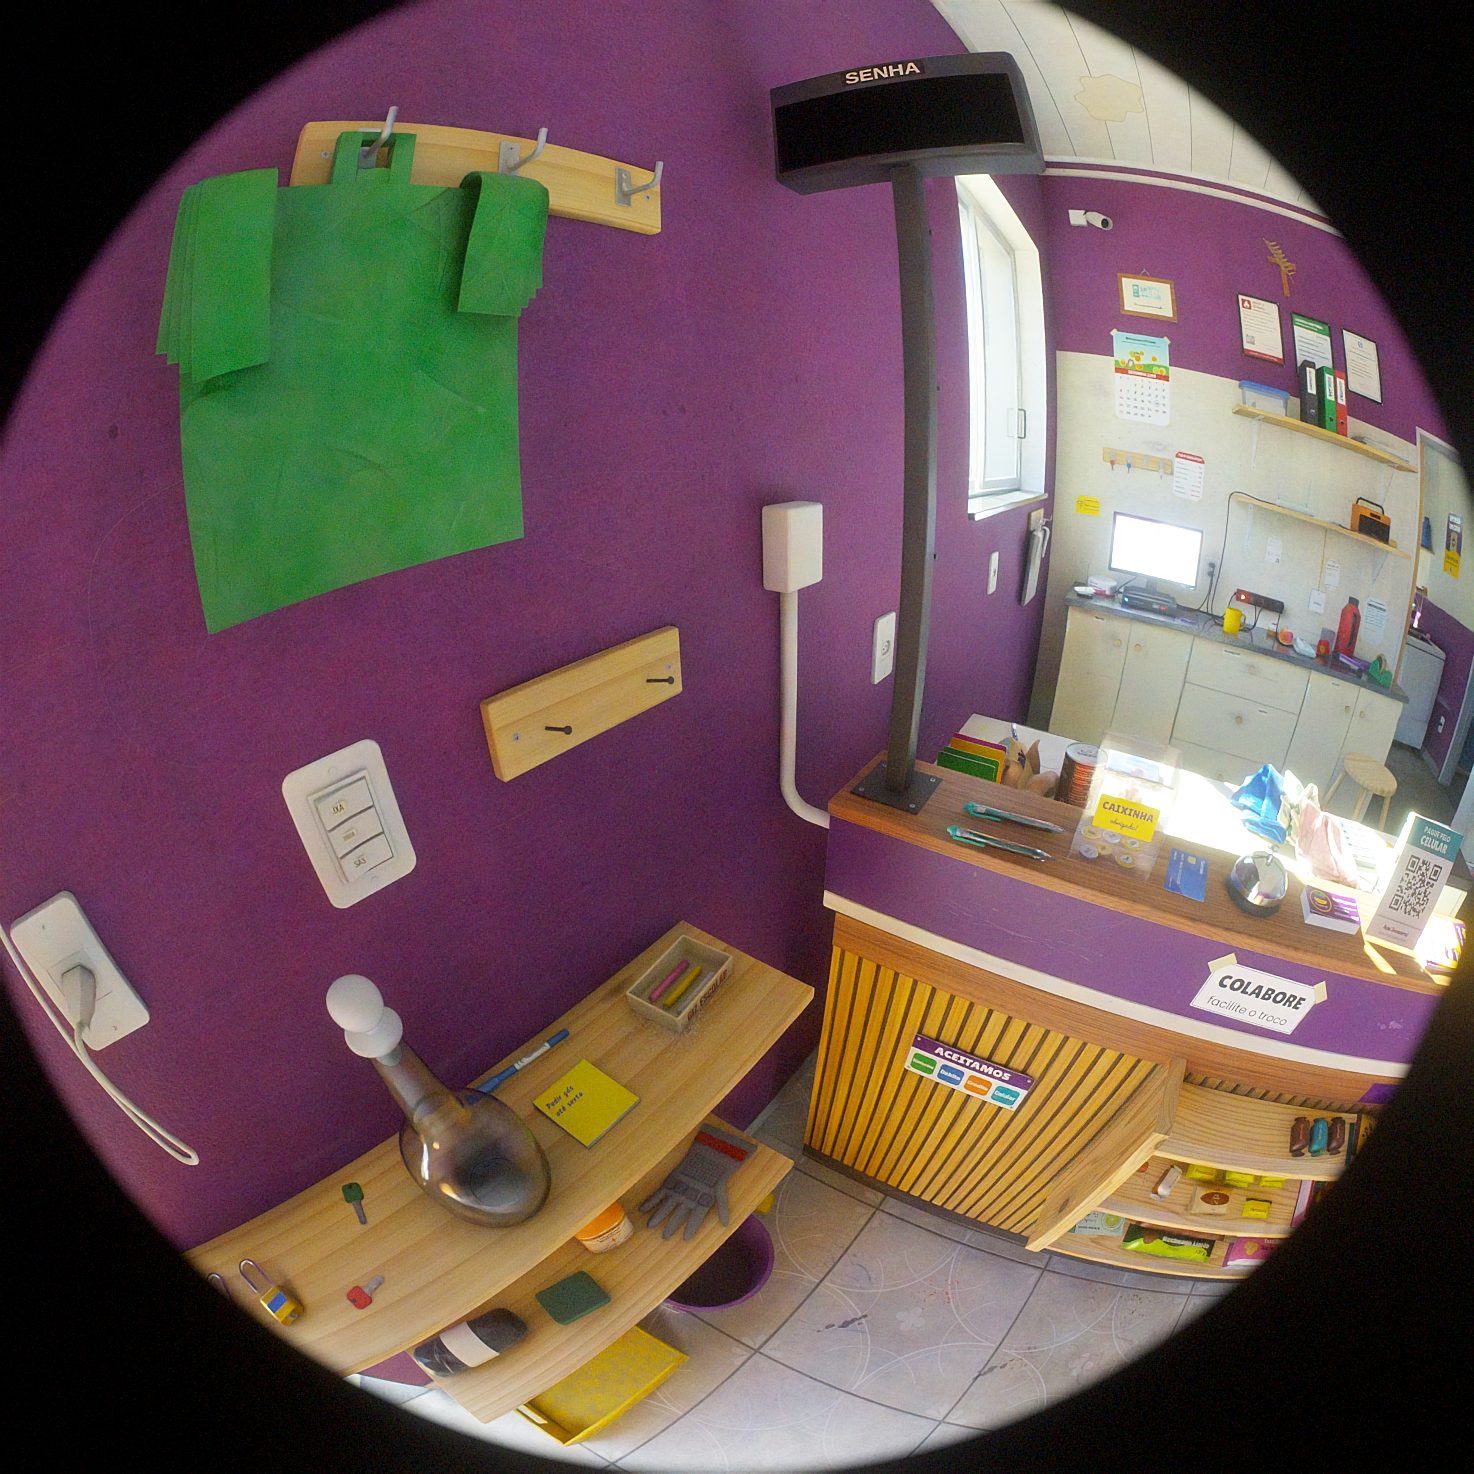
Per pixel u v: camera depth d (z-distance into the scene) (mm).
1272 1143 351
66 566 172
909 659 652
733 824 795
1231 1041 450
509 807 496
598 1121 471
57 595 170
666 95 376
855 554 894
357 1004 267
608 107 341
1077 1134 649
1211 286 1498
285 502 266
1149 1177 501
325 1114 366
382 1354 191
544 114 303
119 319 145
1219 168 1042
